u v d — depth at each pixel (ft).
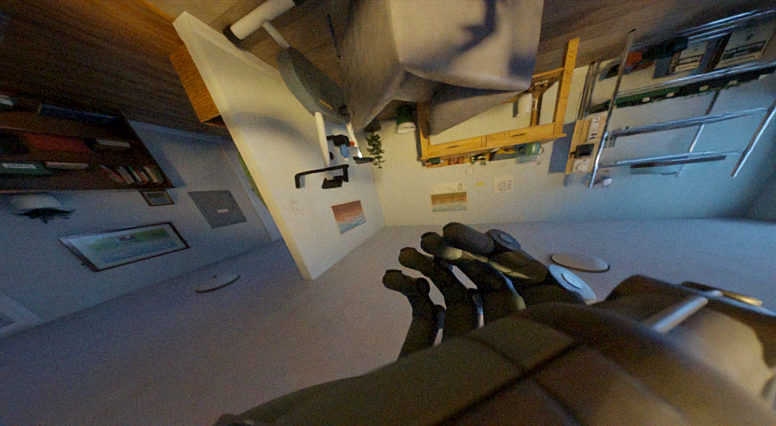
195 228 6.499
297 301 3.746
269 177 3.639
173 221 5.991
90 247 4.567
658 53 4.045
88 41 2.808
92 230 4.628
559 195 6.753
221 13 2.620
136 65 3.360
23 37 2.640
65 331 3.622
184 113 5.226
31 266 3.935
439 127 3.932
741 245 3.953
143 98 4.340
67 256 4.309
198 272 6.091
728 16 3.830
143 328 3.435
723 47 3.964
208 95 3.296
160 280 5.658
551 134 4.796
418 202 8.649
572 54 4.071
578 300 0.182
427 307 0.323
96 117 4.414
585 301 0.193
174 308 4.015
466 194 7.781
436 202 8.358
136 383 2.329
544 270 0.218
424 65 1.718
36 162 3.719
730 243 4.088
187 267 6.249
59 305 4.192
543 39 3.888
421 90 3.186
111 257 4.841
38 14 2.375
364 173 7.822
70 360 2.844
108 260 4.797
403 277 0.326
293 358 2.432
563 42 4.053
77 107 4.107
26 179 3.906
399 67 1.693
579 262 3.756
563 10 3.222
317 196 4.941
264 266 5.951
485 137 5.304
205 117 3.536
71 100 4.076
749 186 5.217
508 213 7.604
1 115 3.717
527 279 0.223
